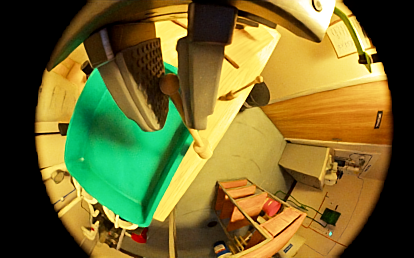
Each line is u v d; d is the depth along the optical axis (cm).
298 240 58.1
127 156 15.1
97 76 8.8
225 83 22.6
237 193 98.3
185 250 95.5
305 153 116.6
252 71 25.5
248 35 24.6
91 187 7.8
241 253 22.4
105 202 8.3
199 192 109.8
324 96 50.3
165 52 17.8
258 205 82.6
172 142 18.5
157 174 17.2
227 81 22.8
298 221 35.4
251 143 133.7
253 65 25.8
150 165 16.8
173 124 18.6
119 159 14.4
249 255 20.4
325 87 43.4
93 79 8.2
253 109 135.1
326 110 57.1
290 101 88.0
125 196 13.7
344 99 33.7
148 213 11.6
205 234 110.4
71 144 6.3
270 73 77.1
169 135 18.3
